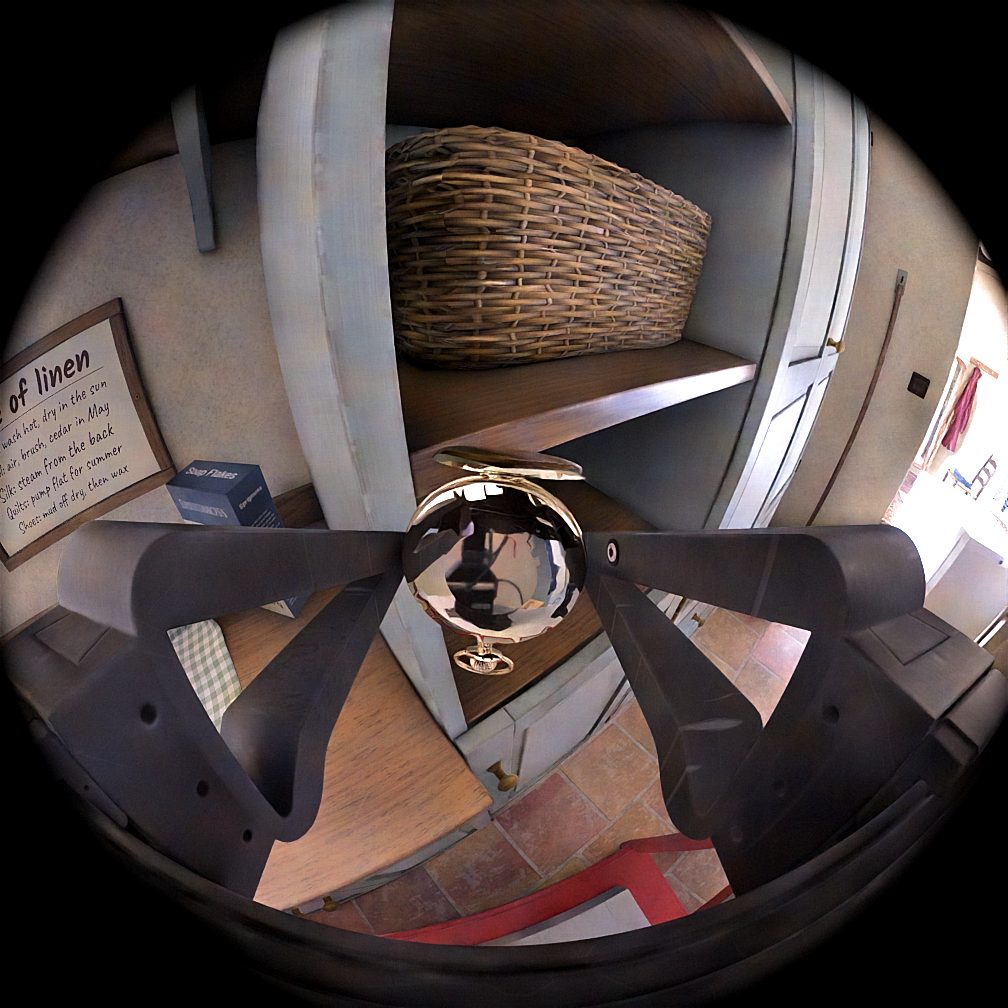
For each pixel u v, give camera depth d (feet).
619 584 0.260
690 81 0.495
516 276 0.593
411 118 0.909
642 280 0.800
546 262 0.604
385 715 1.044
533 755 1.794
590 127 1.017
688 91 0.557
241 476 0.992
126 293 0.719
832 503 4.020
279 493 1.685
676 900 1.680
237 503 0.967
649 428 1.680
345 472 0.468
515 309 0.640
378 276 0.294
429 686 0.753
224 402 1.276
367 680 1.142
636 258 0.739
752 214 0.850
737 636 4.414
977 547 2.043
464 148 0.400
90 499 0.918
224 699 0.969
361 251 0.269
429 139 0.381
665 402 0.786
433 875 2.201
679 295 0.938
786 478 3.372
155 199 0.586
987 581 2.017
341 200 0.227
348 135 0.188
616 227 0.646
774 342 1.039
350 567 0.208
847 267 1.536
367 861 0.652
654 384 0.722
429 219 0.487
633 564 0.214
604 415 0.657
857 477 3.583
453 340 0.651
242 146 0.689
